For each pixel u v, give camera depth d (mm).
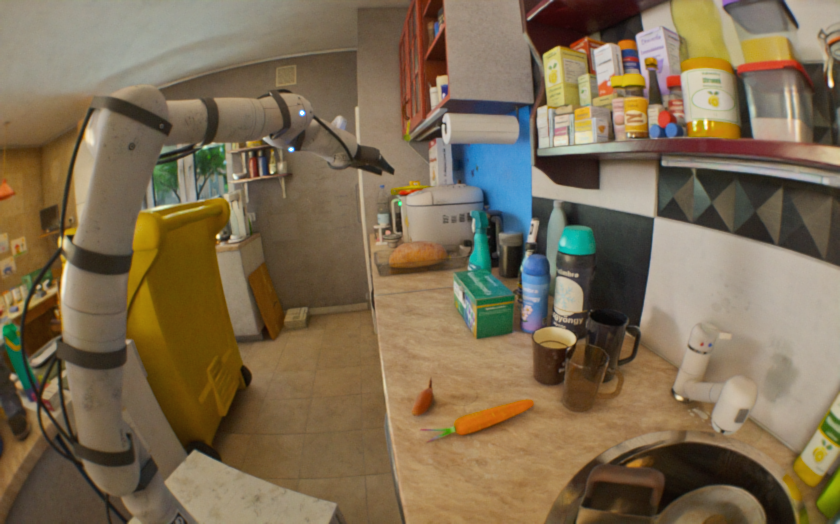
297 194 2771
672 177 524
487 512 306
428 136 1989
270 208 2740
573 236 654
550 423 453
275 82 2457
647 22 460
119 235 210
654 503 208
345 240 2976
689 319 502
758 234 340
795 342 256
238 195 2321
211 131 334
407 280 1196
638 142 392
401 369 639
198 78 2229
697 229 474
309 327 2794
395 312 921
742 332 371
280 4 1506
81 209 1701
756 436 277
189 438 1069
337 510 465
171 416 1023
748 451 257
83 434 154
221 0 1220
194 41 1585
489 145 1464
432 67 1265
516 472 366
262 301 2487
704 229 457
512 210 1310
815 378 201
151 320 925
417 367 645
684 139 308
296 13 1684
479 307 730
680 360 520
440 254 1331
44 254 1864
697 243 477
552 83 630
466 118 1011
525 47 948
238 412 1591
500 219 1215
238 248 2210
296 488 1121
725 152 251
